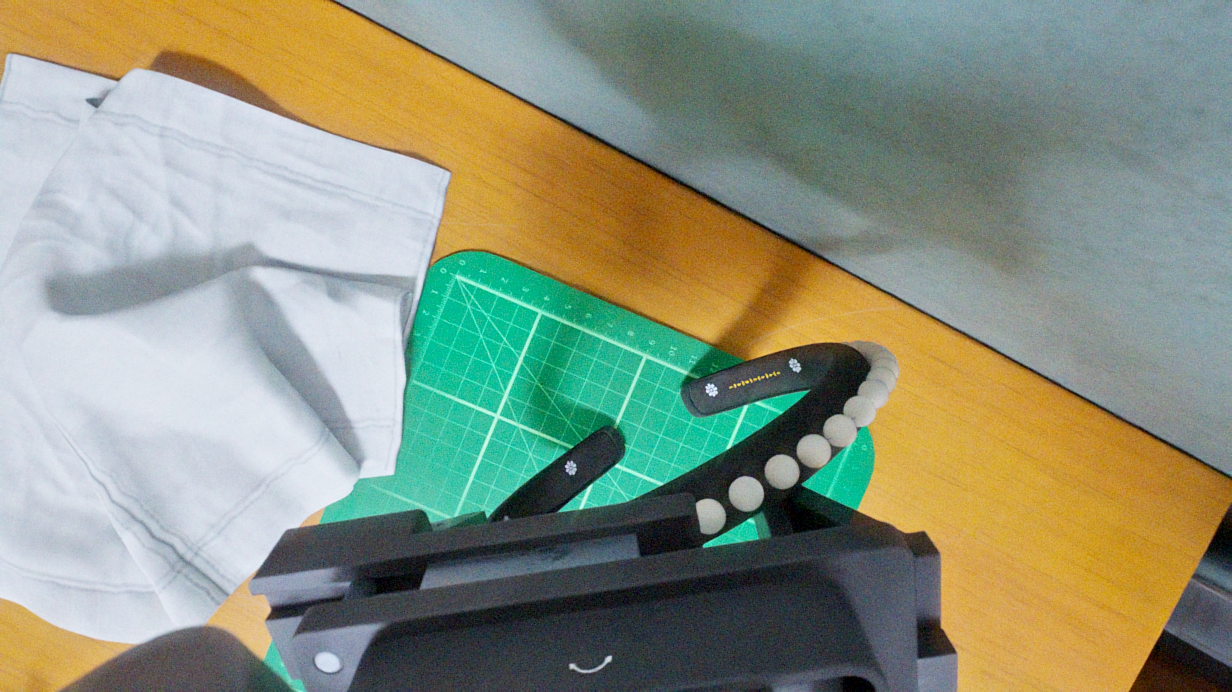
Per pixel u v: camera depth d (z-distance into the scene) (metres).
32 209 0.273
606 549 0.128
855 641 0.102
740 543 0.120
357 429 0.308
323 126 0.307
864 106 0.157
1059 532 0.320
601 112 0.270
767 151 0.218
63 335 0.254
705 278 0.313
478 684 0.106
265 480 0.297
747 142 0.219
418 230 0.305
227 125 0.292
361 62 0.306
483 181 0.309
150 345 0.261
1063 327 0.237
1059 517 0.320
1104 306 0.199
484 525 0.138
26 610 0.313
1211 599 1.232
